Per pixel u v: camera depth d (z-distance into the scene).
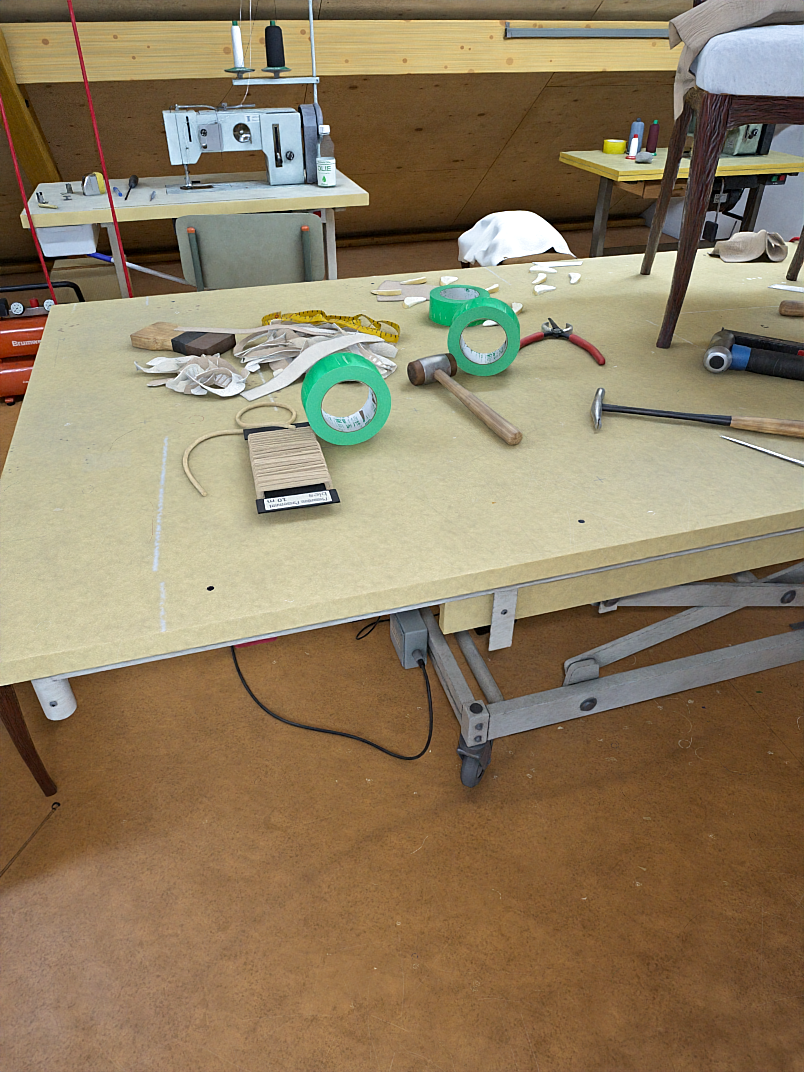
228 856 1.384
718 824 1.439
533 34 3.074
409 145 3.991
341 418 1.052
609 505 0.907
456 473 0.969
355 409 1.125
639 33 3.192
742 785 1.512
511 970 1.218
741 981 1.202
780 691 1.722
